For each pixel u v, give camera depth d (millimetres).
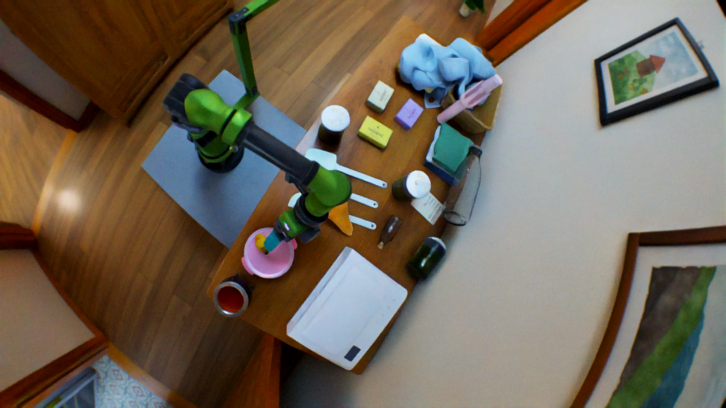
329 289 608
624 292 202
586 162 392
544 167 523
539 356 295
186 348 1219
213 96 344
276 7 1534
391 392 556
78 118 1026
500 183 677
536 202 501
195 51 1369
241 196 848
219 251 1338
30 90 466
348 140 753
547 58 692
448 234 800
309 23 1583
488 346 408
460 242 713
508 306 425
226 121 349
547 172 505
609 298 232
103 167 1159
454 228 786
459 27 1943
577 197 386
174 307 1232
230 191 839
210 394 1214
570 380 217
